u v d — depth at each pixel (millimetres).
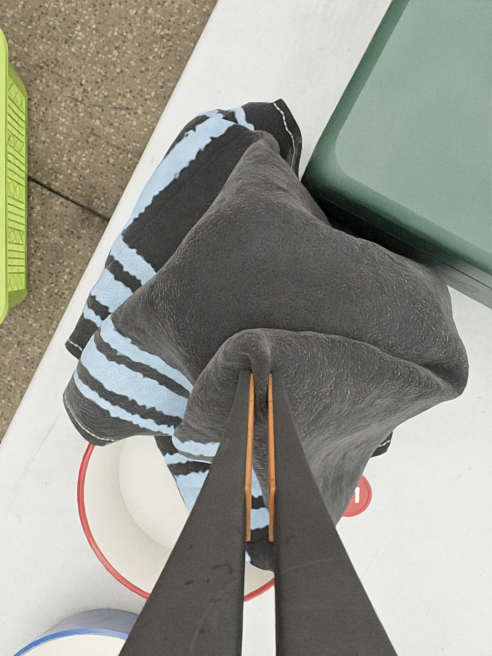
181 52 995
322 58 290
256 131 283
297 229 211
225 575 107
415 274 223
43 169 1022
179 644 94
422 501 316
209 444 232
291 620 98
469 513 316
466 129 201
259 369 178
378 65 199
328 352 199
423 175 203
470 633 325
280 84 291
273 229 212
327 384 199
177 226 295
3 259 843
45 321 1054
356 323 209
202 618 98
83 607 326
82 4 989
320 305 210
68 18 992
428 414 310
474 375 307
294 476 134
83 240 1036
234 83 292
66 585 325
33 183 1026
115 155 1017
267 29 288
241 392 172
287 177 229
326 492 255
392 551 320
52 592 326
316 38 288
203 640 94
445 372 231
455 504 316
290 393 195
